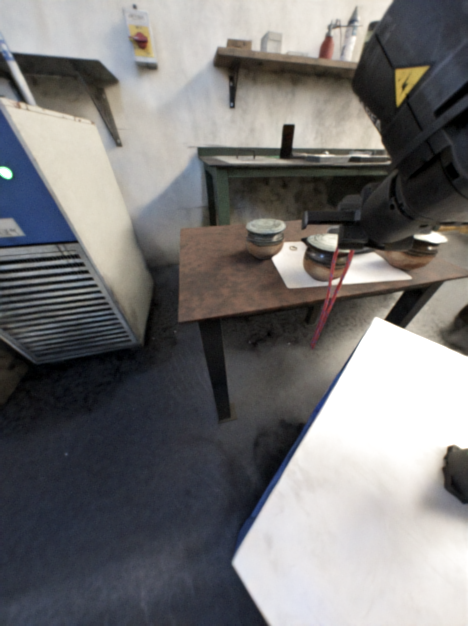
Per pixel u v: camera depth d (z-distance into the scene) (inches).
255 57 37.73
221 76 43.30
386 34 3.79
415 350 13.22
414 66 3.72
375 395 10.79
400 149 4.53
